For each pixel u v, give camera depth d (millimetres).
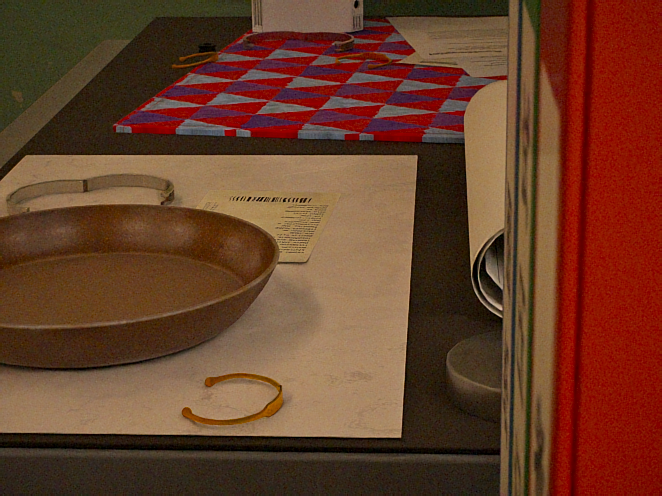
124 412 609
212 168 955
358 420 598
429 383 634
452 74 1195
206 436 589
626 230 216
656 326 221
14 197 885
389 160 965
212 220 770
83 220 785
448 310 714
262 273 679
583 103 212
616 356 222
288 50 1300
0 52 2203
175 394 625
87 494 589
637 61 208
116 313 699
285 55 1280
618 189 214
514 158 350
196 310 640
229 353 666
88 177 941
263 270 717
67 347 631
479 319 702
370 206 871
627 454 227
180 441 586
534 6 278
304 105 1103
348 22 1359
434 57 1253
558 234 219
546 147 245
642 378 223
